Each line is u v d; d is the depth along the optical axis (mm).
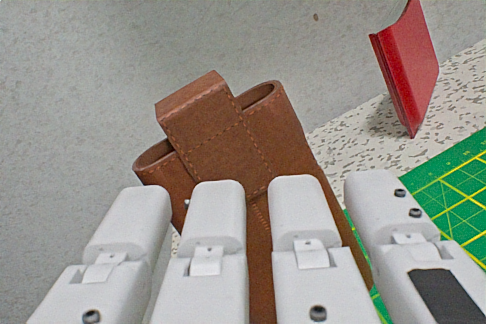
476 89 314
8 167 386
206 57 371
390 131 323
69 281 74
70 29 347
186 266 76
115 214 97
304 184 104
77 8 342
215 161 159
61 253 430
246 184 166
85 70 362
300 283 68
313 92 397
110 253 86
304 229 85
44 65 355
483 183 229
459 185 236
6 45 345
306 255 78
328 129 374
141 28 354
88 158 393
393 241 84
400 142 304
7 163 385
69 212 413
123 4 345
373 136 328
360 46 386
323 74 391
